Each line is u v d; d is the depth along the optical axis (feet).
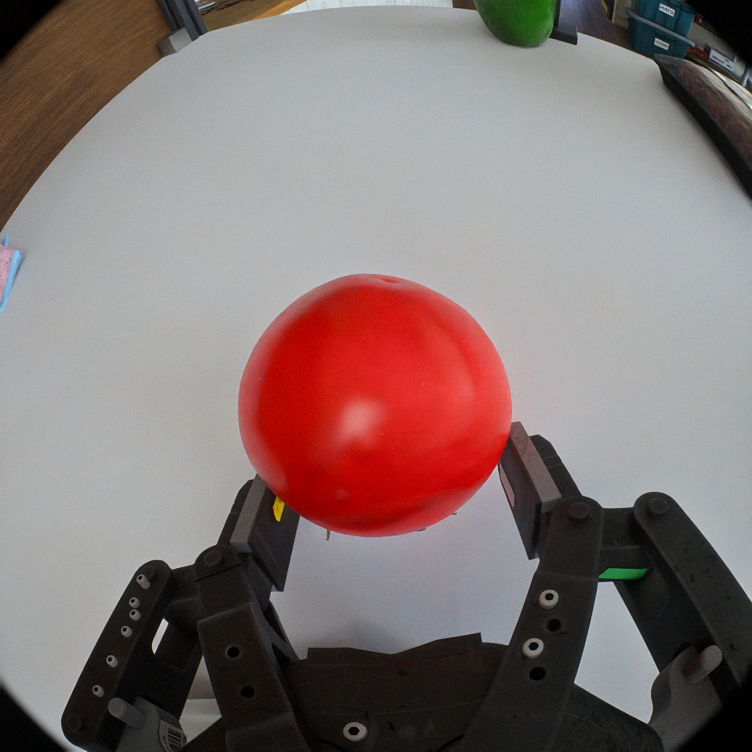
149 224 0.650
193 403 0.489
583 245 0.488
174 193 0.672
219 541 0.296
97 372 0.540
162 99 0.940
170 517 0.437
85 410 0.518
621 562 0.211
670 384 0.399
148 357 0.530
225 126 0.744
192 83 0.939
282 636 0.247
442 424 0.240
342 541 0.402
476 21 0.867
